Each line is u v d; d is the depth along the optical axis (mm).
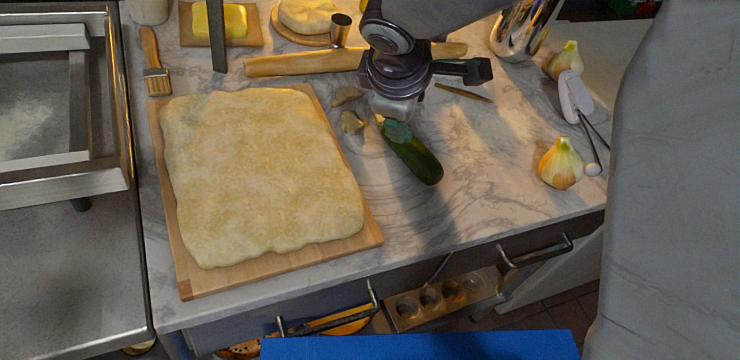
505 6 262
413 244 665
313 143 696
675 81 162
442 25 306
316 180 650
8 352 472
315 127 716
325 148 694
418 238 674
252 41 869
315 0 949
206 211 579
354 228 621
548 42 1198
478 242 714
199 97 705
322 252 607
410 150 724
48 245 550
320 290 645
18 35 646
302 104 747
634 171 185
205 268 549
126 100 721
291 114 725
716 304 170
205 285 545
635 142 182
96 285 533
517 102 941
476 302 1326
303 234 594
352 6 1036
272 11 935
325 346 606
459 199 740
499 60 1027
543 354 666
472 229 706
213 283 548
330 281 608
